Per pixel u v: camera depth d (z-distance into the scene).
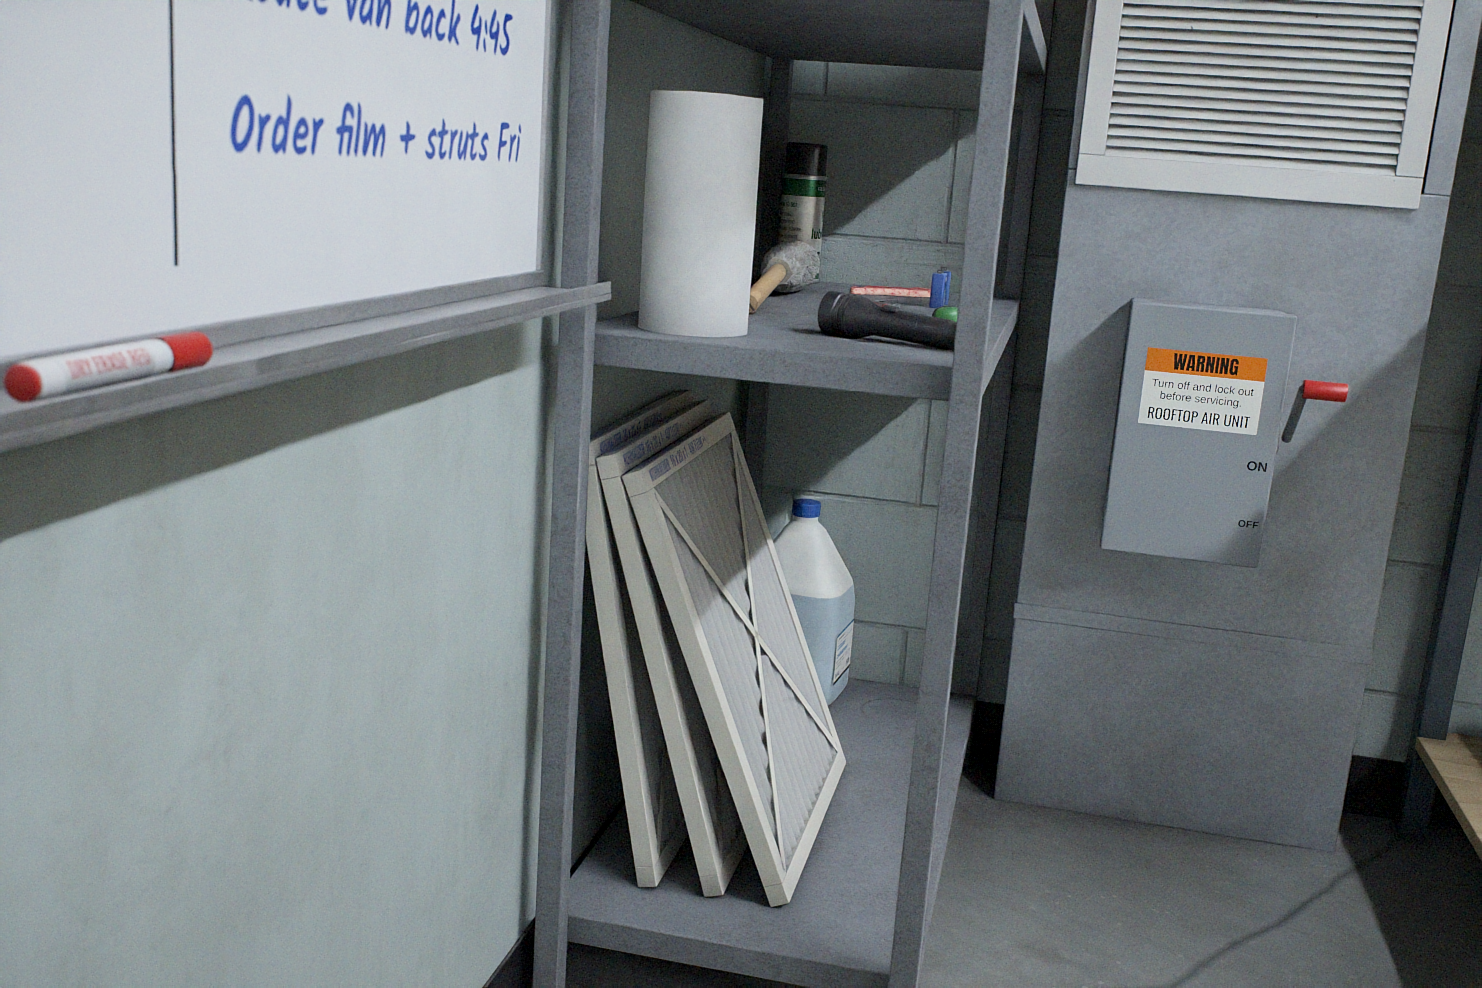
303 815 1.021
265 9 0.834
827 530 2.300
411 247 1.055
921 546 2.271
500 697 1.382
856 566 2.301
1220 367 1.855
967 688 2.252
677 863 1.650
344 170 0.946
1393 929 1.858
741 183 1.384
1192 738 2.075
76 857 0.774
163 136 0.755
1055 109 2.091
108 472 0.763
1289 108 1.868
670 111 1.362
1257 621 2.020
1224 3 1.859
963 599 2.273
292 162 0.882
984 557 2.203
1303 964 1.758
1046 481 2.046
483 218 1.177
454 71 1.091
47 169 0.673
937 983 1.662
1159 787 2.101
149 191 0.749
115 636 0.785
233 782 0.923
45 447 0.713
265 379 0.746
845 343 1.431
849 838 1.742
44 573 0.723
